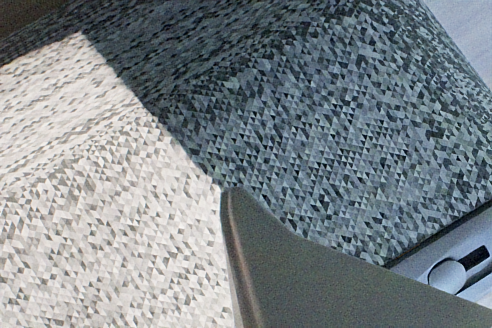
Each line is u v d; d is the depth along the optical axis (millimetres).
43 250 186
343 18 194
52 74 196
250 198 124
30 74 198
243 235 107
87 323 187
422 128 194
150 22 198
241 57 192
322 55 193
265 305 85
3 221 186
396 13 198
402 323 78
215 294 189
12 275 186
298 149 192
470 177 195
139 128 189
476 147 196
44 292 186
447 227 206
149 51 195
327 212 192
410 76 195
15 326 185
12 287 185
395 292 85
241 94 191
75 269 187
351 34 194
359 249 193
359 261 95
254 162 191
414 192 194
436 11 268
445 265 196
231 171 190
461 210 195
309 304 84
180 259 189
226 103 191
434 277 196
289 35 193
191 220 189
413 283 87
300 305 84
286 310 83
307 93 192
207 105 190
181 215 189
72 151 188
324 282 90
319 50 193
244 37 193
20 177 187
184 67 192
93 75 195
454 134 196
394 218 193
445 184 195
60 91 194
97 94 192
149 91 191
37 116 192
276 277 92
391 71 194
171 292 189
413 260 194
